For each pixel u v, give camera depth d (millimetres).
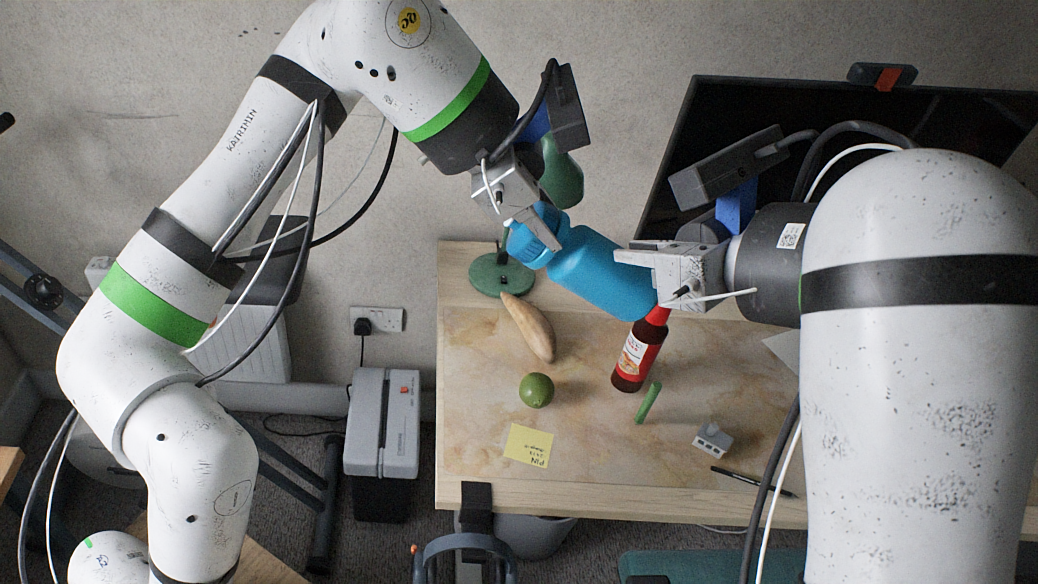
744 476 1003
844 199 302
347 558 1724
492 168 600
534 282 1342
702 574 1150
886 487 286
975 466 266
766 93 873
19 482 1092
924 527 276
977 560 270
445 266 1398
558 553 1708
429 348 1781
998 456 264
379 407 1631
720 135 930
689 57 1108
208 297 649
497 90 557
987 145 887
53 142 1381
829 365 309
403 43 507
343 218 1469
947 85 1084
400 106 549
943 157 276
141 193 1468
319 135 604
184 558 602
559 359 1200
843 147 919
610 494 1003
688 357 1191
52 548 1258
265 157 629
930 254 272
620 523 1759
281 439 1999
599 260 671
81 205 1511
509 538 1652
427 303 1650
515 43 1126
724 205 492
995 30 1006
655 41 1094
